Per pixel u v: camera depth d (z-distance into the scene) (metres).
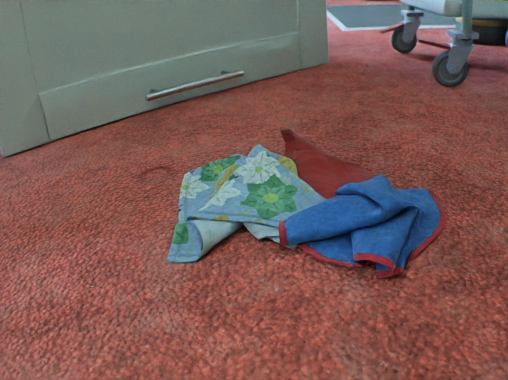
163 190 0.557
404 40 1.186
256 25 0.959
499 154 0.609
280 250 0.436
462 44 0.855
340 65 1.109
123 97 0.807
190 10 0.847
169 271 0.411
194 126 0.763
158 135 0.734
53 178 0.606
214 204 0.478
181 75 0.874
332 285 0.387
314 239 0.427
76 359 0.312
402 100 0.838
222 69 0.932
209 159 0.635
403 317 0.348
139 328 0.344
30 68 0.673
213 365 0.311
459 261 0.406
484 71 1.025
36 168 0.643
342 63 1.128
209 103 0.877
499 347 0.311
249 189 0.497
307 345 0.327
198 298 0.377
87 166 0.637
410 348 0.319
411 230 0.436
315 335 0.336
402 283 0.384
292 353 0.320
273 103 0.853
